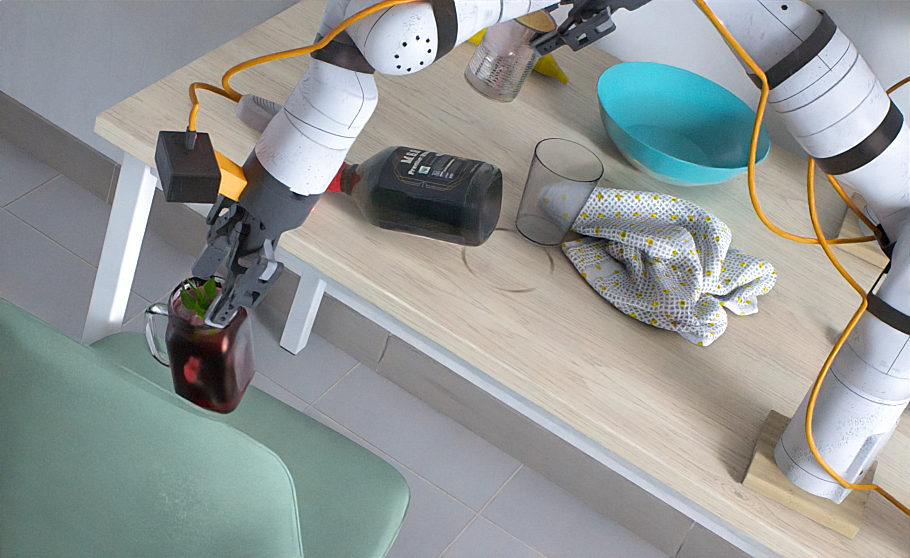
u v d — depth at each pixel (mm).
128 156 2112
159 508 1641
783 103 1643
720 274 2139
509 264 2066
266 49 2279
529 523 2870
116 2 2990
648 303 2031
